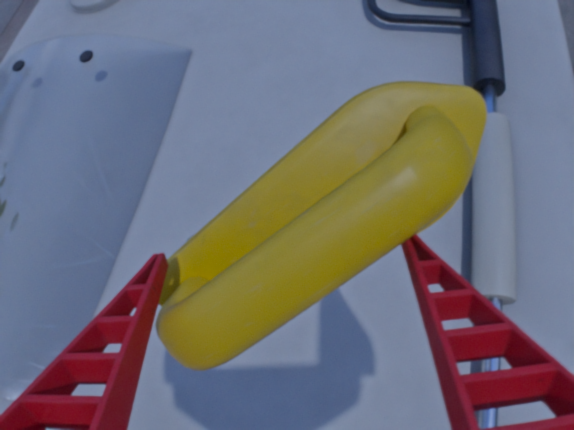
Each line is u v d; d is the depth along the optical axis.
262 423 0.319
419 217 0.129
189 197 0.414
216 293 0.138
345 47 0.459
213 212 0.402
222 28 0.506
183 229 0.401
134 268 0.393
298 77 0.452
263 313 0.137
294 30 0.483
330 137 0.171
